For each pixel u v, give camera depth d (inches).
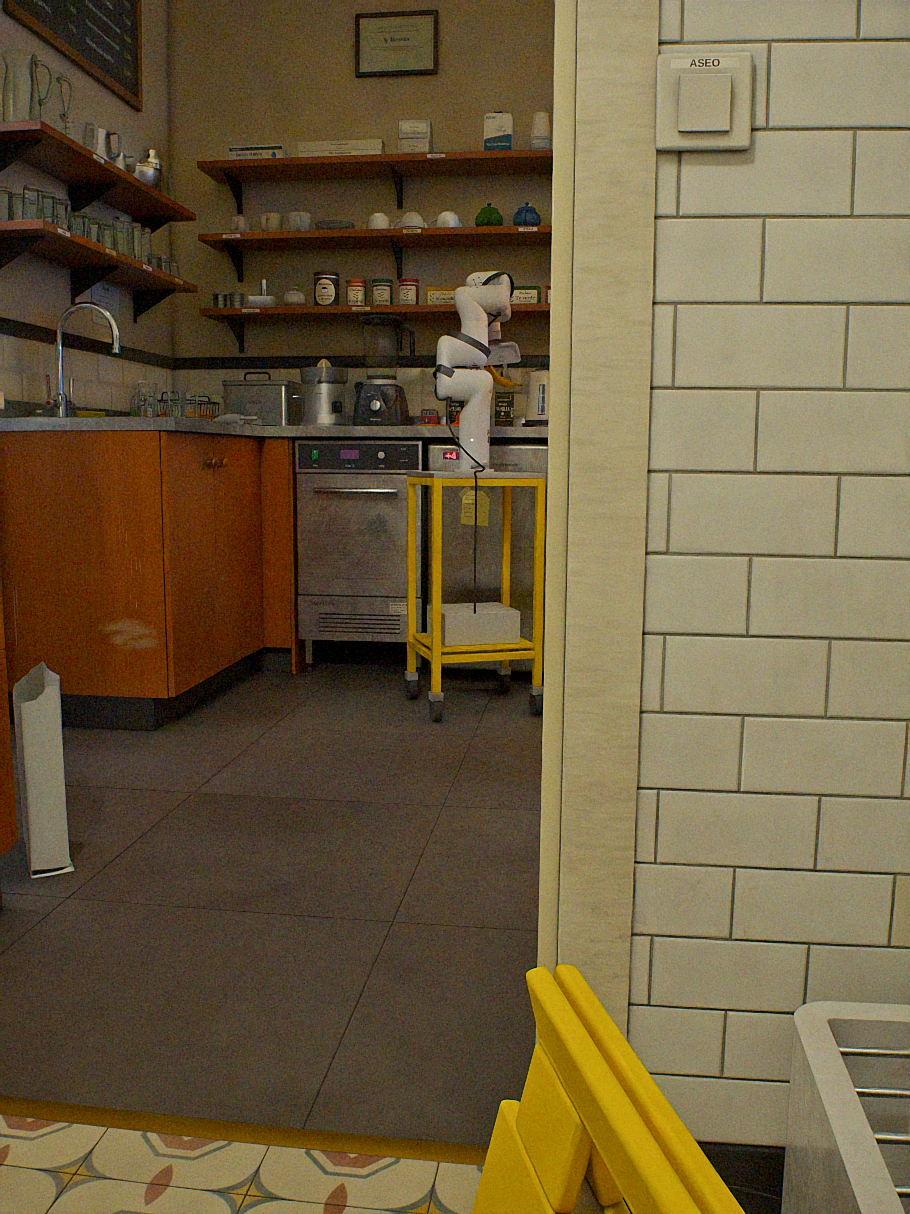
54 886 73.14
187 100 159.64
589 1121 13.78
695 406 35.55
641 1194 11.67
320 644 160.29
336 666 152.70
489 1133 46.60
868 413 34.86
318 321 162.16
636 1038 39.16
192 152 160.73
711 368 35.30
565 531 36.69
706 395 35.45
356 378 162.70
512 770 102.38
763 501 35.74
